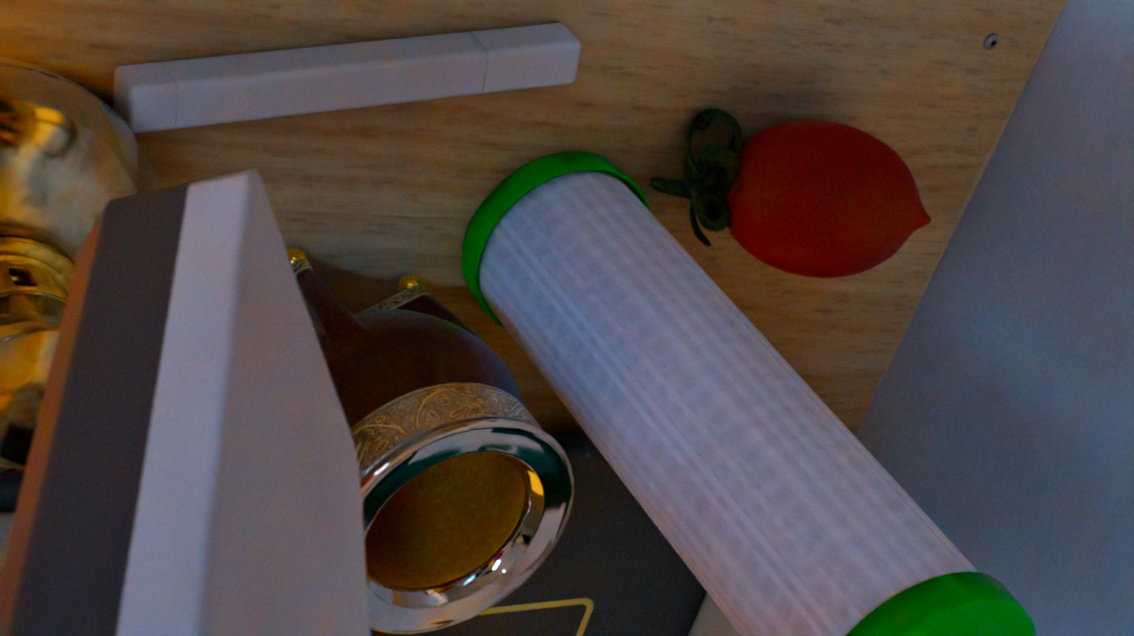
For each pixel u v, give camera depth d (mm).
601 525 806
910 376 909
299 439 95
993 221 869
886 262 836
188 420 81
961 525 882
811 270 730
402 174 694
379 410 623
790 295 820
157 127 619
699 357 640
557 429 802
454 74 659
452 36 666
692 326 650
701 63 728
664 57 718
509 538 658
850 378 868
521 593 807
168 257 92
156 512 76
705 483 613
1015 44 797
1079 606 827
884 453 922
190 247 93
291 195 677
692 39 719
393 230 706
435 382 631
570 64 679
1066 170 836
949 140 811
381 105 673
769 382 631
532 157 716
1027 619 575
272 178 670
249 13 630
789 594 580
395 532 683
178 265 91
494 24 676
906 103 788
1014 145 860
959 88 797
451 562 664
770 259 732
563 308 677
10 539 80
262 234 97
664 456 629
